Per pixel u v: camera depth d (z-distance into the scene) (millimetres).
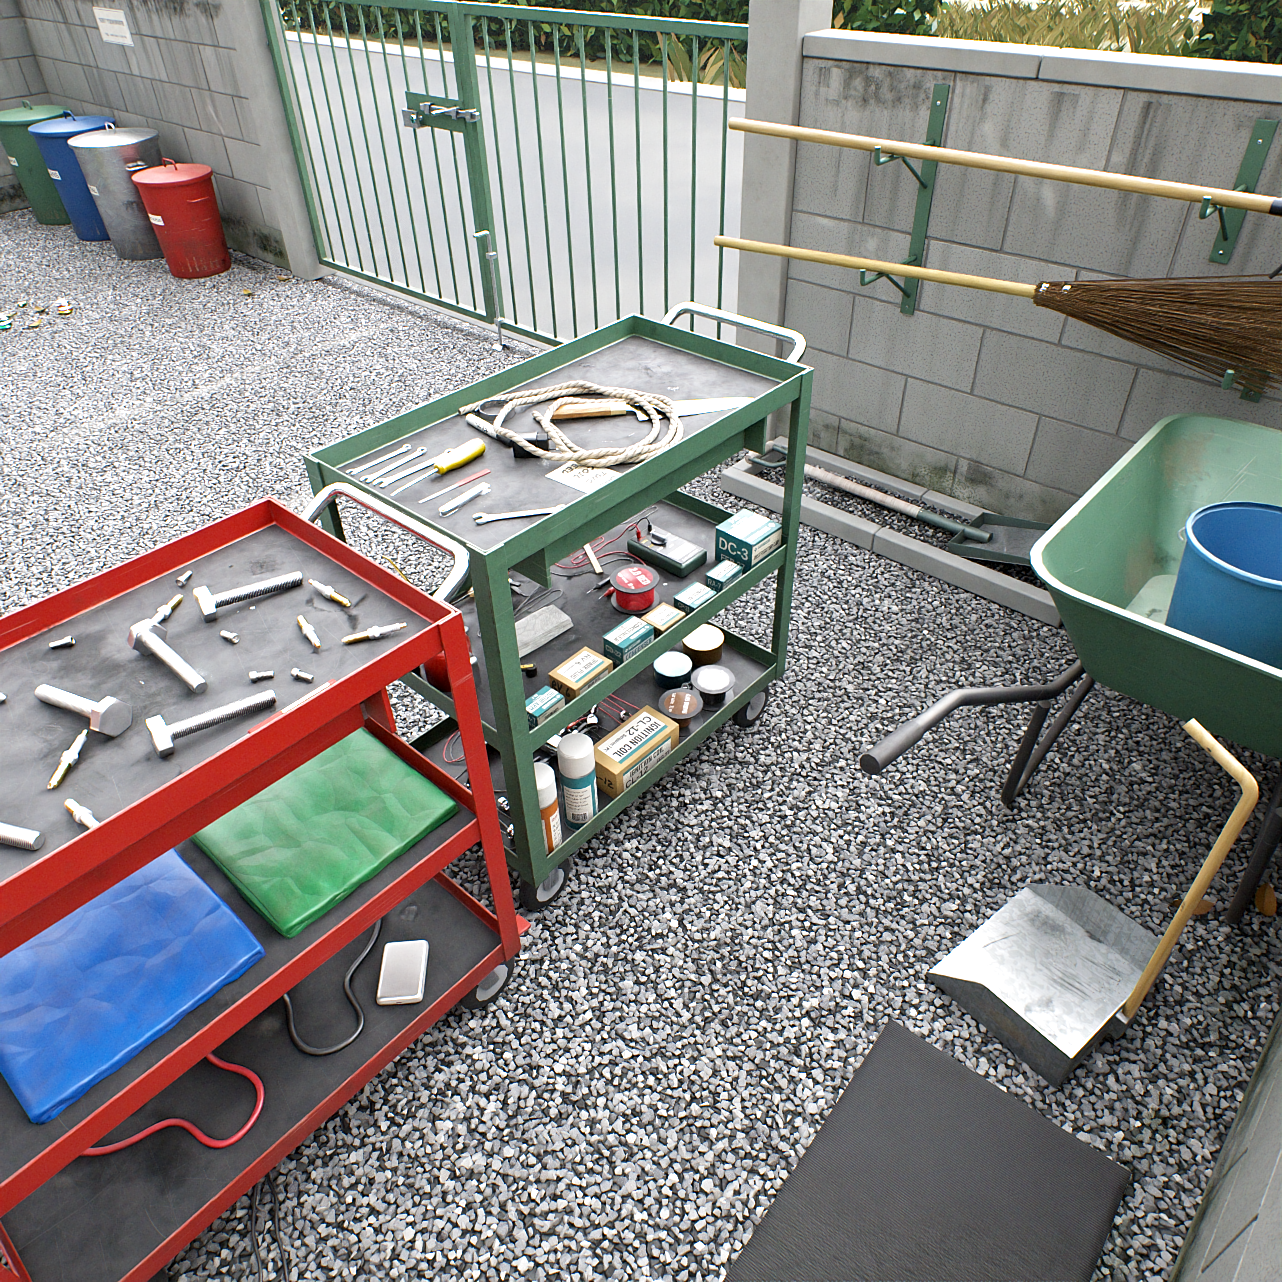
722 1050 1608
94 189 4800
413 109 3662
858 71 2425
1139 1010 1645
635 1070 1579
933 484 2869
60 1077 1096
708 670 2040
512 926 1539
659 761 1854
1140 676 1647
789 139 2611
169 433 3439
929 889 1846
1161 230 2143
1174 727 2172
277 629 1190
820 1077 1564
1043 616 2457
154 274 4837
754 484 2926
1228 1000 1656
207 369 3883
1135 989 1507
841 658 2381
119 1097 1058
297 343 4081
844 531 2768
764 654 2116
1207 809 1978
